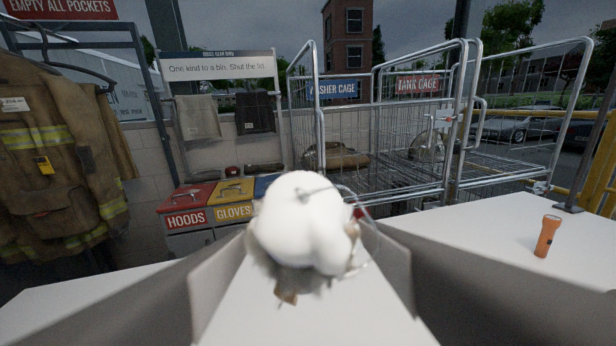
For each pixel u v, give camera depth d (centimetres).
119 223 92.0
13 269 108.1
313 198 6.0
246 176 139.0
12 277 107.3
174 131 143.6
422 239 5.6
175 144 146.1
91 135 81.0
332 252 5.4
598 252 57.9
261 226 5.7
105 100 107.6
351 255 7.3
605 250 58.4
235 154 157.1
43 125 74.1
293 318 45.9
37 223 76.6
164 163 148.1
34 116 72.8
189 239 110.1
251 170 144.8
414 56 111.1
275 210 5.8
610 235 64.0
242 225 114.5
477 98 88.7
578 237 64.1
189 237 109.8
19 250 87.2
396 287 5.8
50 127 75.0
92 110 82.5
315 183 6.4
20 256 87.8
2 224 77.2
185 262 5.6
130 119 487.5
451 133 94.6
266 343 41.5
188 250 111.8
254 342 41.8
